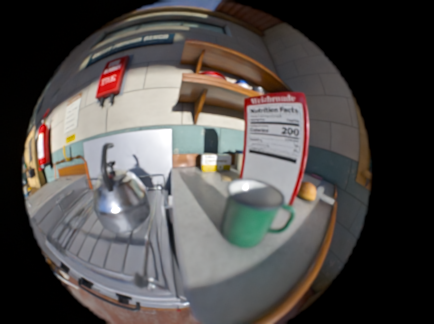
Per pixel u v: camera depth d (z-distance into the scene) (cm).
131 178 21.9
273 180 21.5
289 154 16.9
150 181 52.1
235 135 58.8
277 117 17.2
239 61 29.2
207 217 18.4
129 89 35.0
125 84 32.9
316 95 21.3
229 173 44.9
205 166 45.6
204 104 48.2
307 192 17.9
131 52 22.4
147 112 43.0
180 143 52.6
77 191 28.1
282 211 17.4
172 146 52.1
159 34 18.6
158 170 51.5
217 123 53.9
